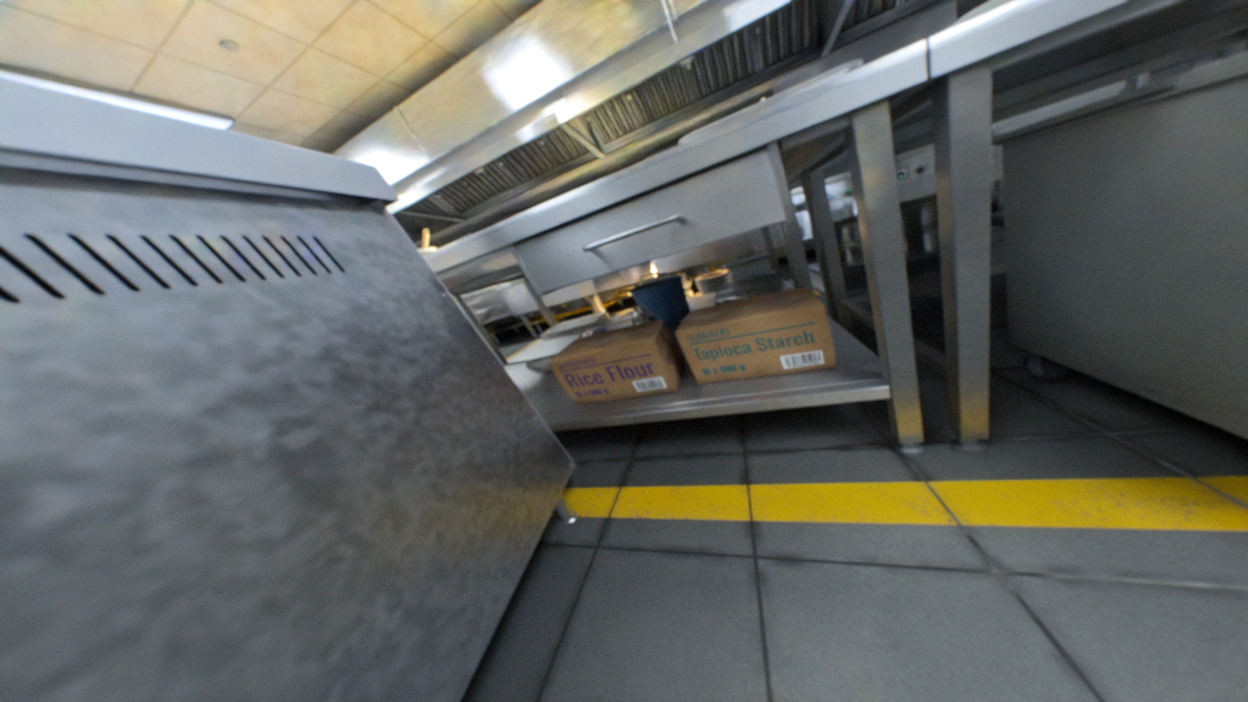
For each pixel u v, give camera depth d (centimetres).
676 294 152.2
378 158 329.5
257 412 30.4
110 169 30.3
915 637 40.2
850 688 37.7
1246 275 36.6
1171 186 40.0
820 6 223.3
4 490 19.4
